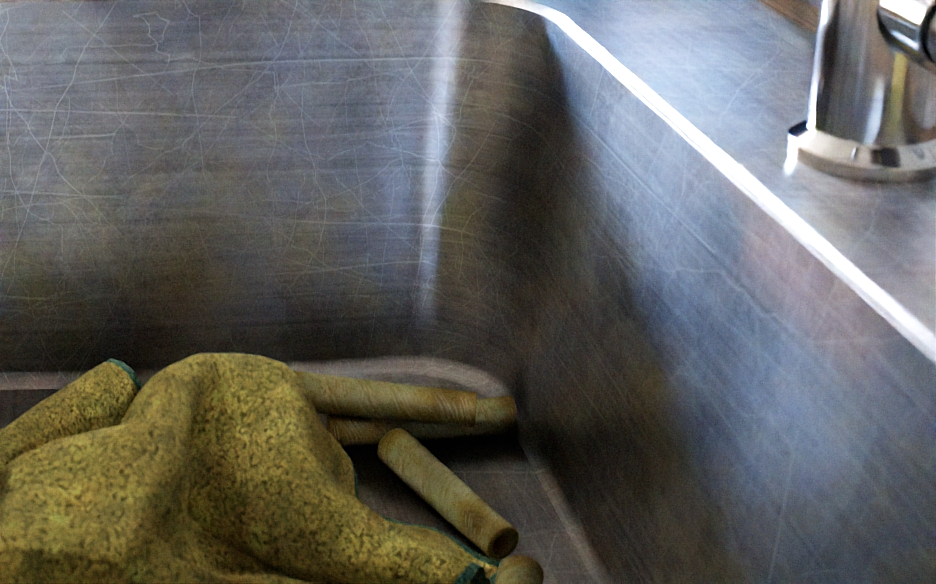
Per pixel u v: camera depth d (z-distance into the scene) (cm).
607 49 55.5
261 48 61.5
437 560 45.2
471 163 64.3
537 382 60.3
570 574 51.2
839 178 43.2
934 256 37.7
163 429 43.4
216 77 61.1
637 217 50.6
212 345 63.4
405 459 55.7
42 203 60.0
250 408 48.1
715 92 51.0
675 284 47.2
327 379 58.1
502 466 58.3
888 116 43.0
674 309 47.1
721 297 43.8
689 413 45.5
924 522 32.3
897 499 33.5
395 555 45.1
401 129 64.0
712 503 43.4
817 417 37.6
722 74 53.2
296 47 61.9
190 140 61.3
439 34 63.5
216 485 46.5
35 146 59.4
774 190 41.9
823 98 44.1
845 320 36.6
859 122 43.3
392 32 63.0
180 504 43.3
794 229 39.8
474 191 64.4
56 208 60.2
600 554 51.9
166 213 61.6
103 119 60.1
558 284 58.4
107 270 61.4
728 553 42.0
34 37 58.5
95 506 40.4
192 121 61.2
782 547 38.8
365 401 57.7
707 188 45.2
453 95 64.0
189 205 61.9
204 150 61.6
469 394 58.3
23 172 59.5
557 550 52.7
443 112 64.2
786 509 38.8
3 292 60.2
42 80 59.0
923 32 40.2
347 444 58.4
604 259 53.5
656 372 48.2
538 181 61.5
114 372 54.9
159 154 61.1
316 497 45.7
